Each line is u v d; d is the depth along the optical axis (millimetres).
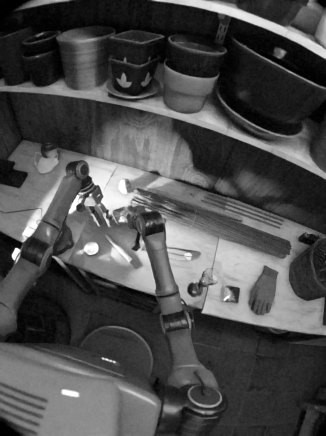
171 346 518
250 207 1193
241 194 1154
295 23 345
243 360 1644
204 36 554
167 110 522
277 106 407
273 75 346
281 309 948
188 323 610
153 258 647
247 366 1619
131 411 247
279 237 1030
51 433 82
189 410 288
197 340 1694
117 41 389
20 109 989
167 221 1084
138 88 498
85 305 1690
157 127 942
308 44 278
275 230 1150
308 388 1519
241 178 1059
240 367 1611
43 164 1093
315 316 947
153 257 647
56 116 1001
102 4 489
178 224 1085
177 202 1033
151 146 1047
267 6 243
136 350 1371
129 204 1095
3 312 365
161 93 558
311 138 592
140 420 241
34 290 1656
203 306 919
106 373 285
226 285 950
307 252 929
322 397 1366
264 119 463
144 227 643
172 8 486
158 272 644
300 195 1020
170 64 424
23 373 124
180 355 468
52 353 291
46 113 992
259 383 1545
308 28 345
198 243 1055
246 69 379
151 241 643
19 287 457
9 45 384
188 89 447
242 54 361
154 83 552
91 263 933
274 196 1089
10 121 1021
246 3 260
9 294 417
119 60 441
